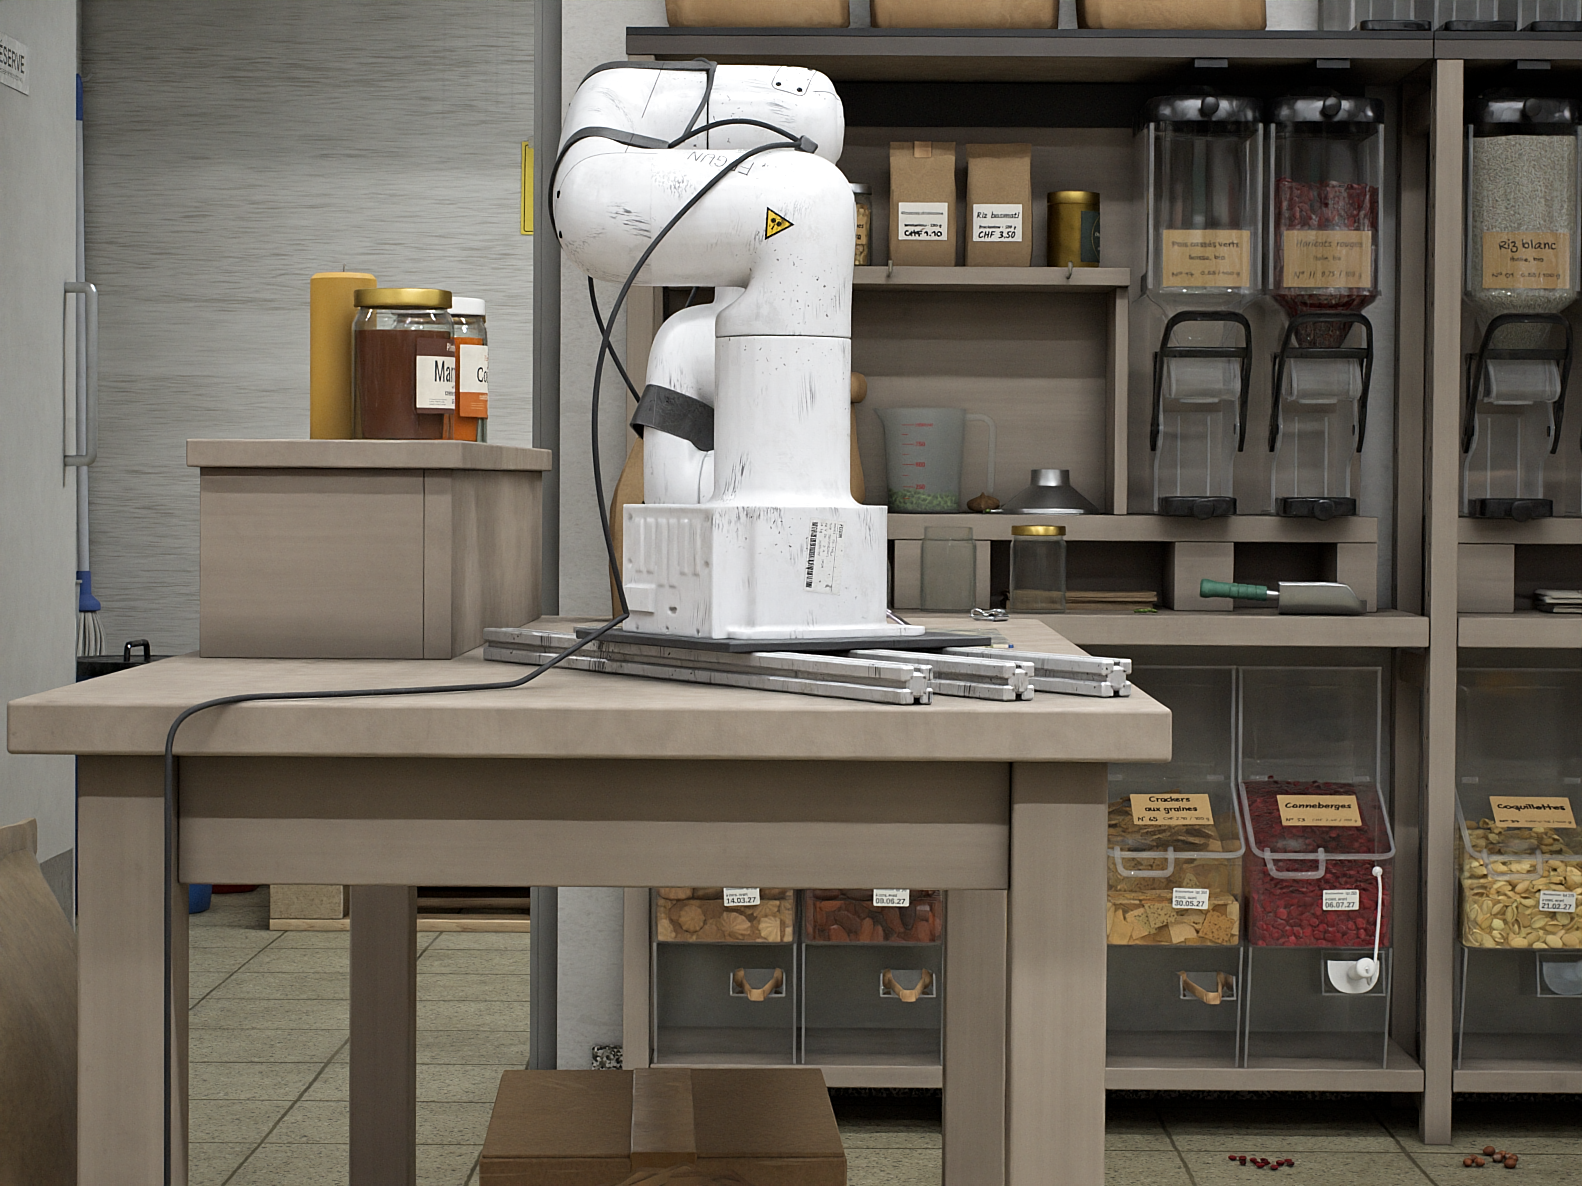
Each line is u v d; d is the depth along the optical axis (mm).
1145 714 1713
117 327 7212
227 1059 4993
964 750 1714
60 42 5716
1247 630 4391
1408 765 4659
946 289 4618
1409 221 4640
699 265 1930
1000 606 4647
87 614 7023
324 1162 4249
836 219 1929
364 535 2124
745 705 1717
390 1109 2747
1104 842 1745
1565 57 4366
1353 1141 4429
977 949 2740
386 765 1761
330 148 7199
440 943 6247
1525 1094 4716
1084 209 4576
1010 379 4679
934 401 4680
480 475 2292
